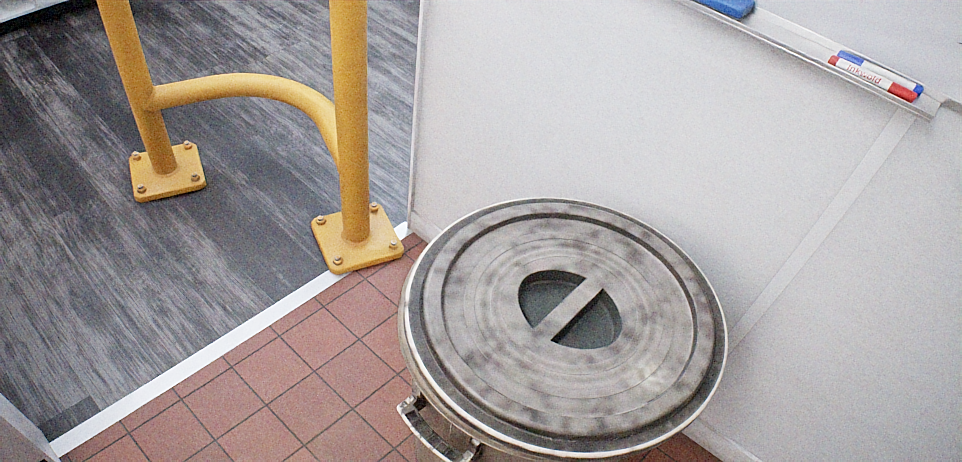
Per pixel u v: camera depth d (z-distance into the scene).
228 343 1.694
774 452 1.418
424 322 1.004
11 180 2.053
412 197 1.975
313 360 1.687
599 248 1.172
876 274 1.034
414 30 3.017
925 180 0.906
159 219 2.004
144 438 1.458
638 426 0.892
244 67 2.675
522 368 0.969
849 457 1.259
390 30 2.999
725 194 1.182
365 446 1.516
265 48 2.796
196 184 2.098
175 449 1.448
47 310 1.695
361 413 1.584
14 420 1.208
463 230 1.156
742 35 1.012
